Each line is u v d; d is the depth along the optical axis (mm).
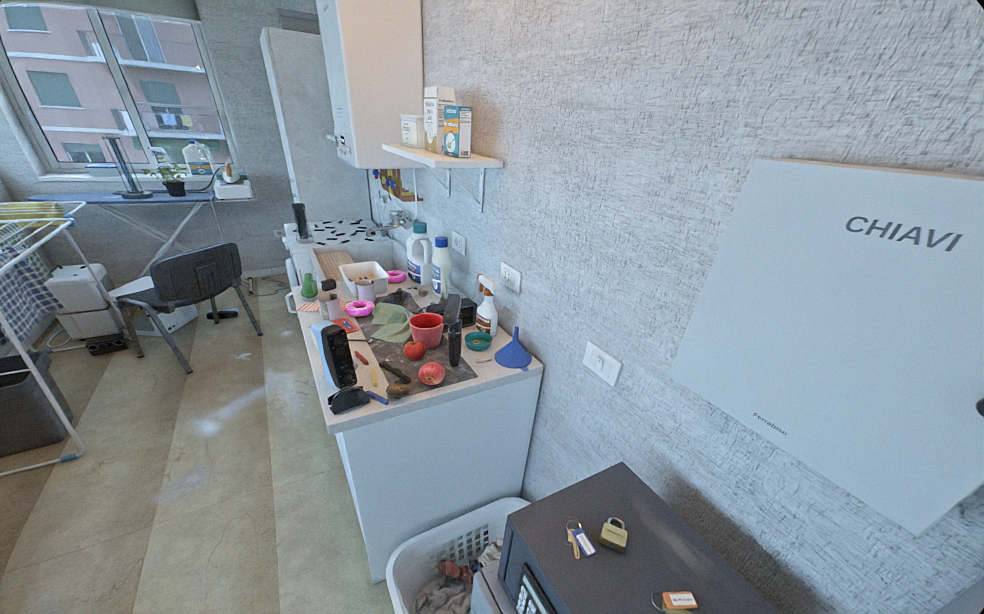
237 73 2901
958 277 371
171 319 2715
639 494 735
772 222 495
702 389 636
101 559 1402
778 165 476
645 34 682
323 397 997
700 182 651
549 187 1002
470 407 1121
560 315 1079
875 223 412
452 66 1312
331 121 2407
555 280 1065
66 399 2100
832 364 471
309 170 2485
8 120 2535
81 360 2403
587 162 867
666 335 779
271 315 3032
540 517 681
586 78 817
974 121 396
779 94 530
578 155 886
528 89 990
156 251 3211
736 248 541
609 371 936
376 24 1371
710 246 659
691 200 671
